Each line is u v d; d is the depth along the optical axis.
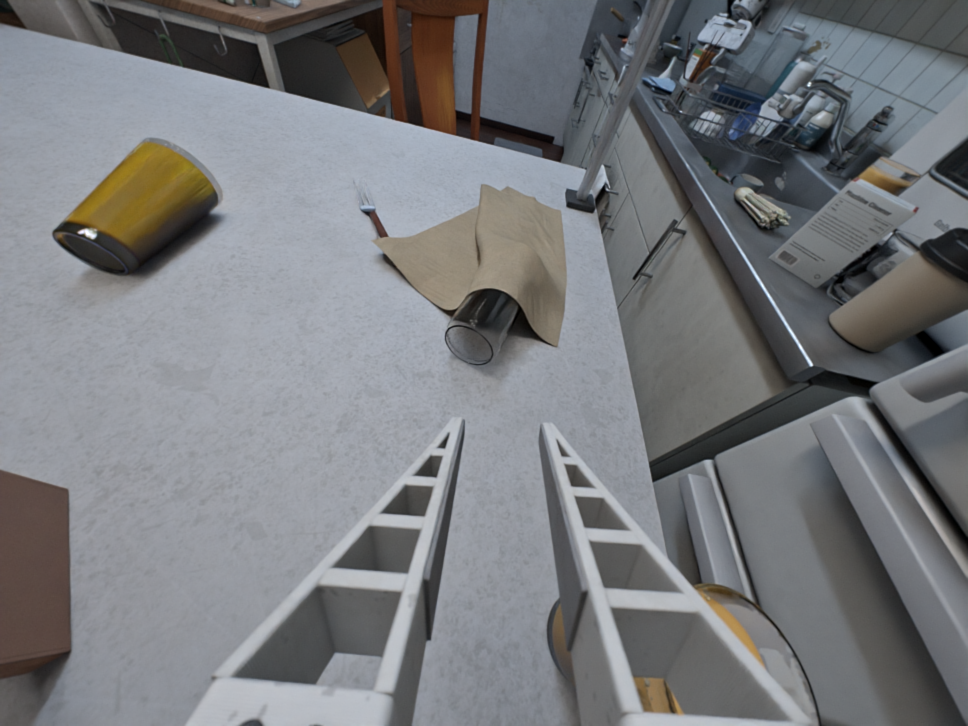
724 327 0.556
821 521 0.309
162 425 0.273
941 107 0.786
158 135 0.523
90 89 0.568
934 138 0.486
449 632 0.230
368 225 0.487
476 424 0.329
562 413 0.356
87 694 0.182
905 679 0.235
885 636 0.250
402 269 0.427
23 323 0.300
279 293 0.379
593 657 0.054
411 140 0.688
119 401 0.277
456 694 0.212
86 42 0.727
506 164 0.708
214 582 0.221
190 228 0.414
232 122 0.592
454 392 0.346
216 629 0.208
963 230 0.351
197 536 0.234
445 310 0.414
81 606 0.202
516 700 0.215
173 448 0.264
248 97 0.664
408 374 0.348
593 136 1.528
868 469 0.259
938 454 0.243
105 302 0.329
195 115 0.582
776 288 0.481
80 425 0.261
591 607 0.057
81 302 0.324
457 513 0.277
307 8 0.811
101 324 0.315
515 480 0.303
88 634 0.196
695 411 0.583
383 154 0.628
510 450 0.319
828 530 0.302
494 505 0.286
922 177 0.492
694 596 0.059
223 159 0.517
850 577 0.279
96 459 0.249
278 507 0.254
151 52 0.862
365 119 0.707
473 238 0.517
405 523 0.072
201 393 0.294
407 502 0.088
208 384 0.301
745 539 0.380
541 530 0.281
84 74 0.596
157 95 0.599
